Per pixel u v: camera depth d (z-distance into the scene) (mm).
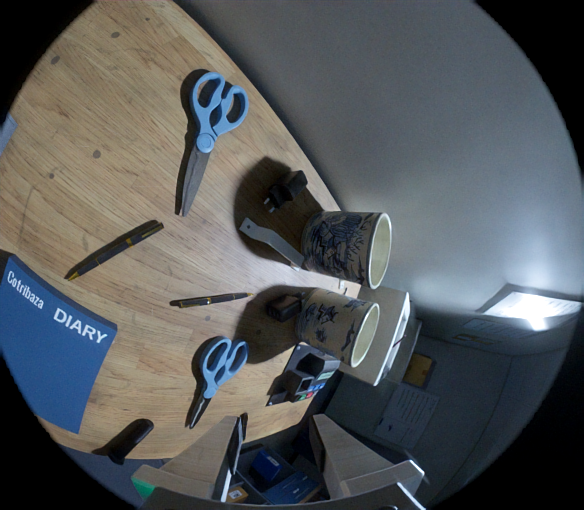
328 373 493
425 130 226
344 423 2299
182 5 146
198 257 250
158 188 200
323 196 449
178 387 233
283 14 153
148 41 137
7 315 56
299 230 399
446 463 1016
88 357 131
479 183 237
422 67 149
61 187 117
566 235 131
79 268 141
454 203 310
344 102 255
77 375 116
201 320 261
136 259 190
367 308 359
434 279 650
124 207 174
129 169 171
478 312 711
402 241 536
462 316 881
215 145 245
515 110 105
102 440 121
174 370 230
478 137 178
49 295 104
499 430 671
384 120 250
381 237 412
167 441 207
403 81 180
